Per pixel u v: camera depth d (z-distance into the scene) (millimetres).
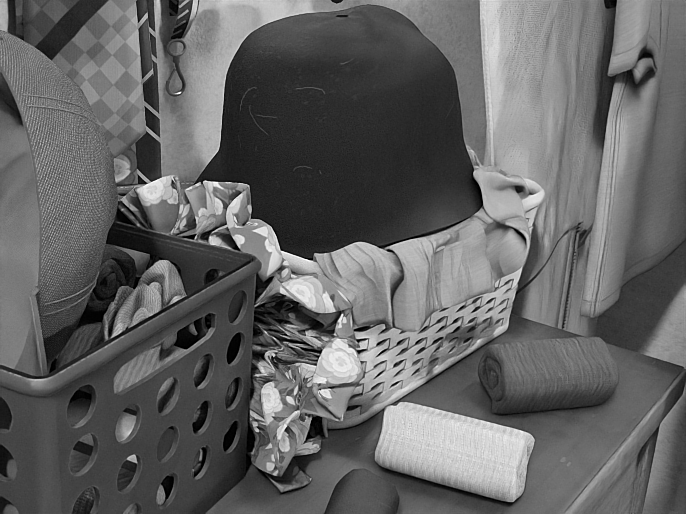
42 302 453
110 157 505
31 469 438
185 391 527
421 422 605
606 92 995
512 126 858
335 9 980
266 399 585
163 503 542
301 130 652
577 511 618
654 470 1375
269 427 576
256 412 602
